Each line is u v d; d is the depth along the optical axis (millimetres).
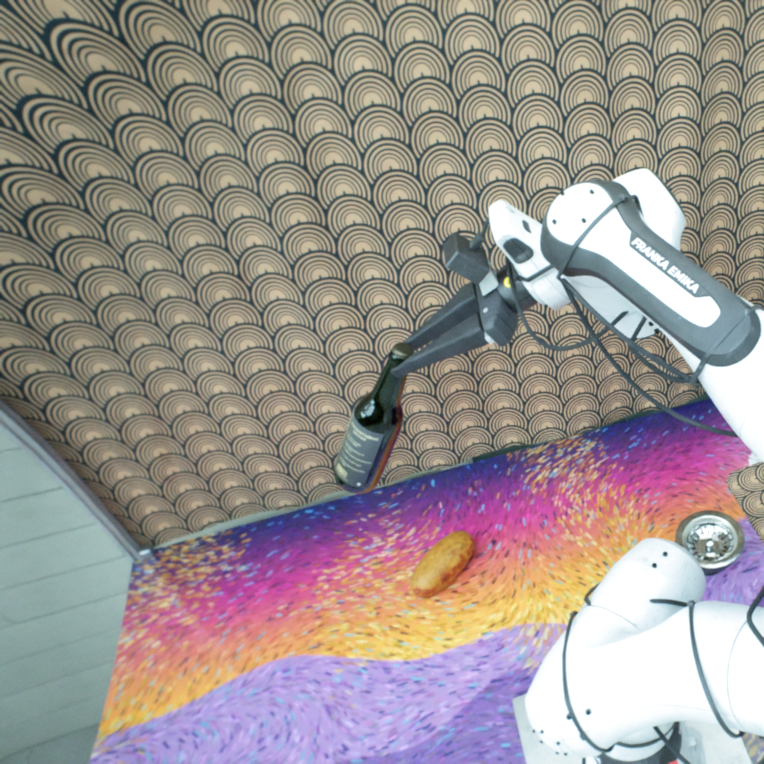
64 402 1118
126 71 875
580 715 732
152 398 1172
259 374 1210
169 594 1286
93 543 1530
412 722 1126
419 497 1427
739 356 622
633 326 786
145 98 898
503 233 784
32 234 959
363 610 1261
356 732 1115
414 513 1401
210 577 1310
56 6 830
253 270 1098
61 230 967
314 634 1231
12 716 1787
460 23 972
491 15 976
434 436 1416
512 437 1496
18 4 827
